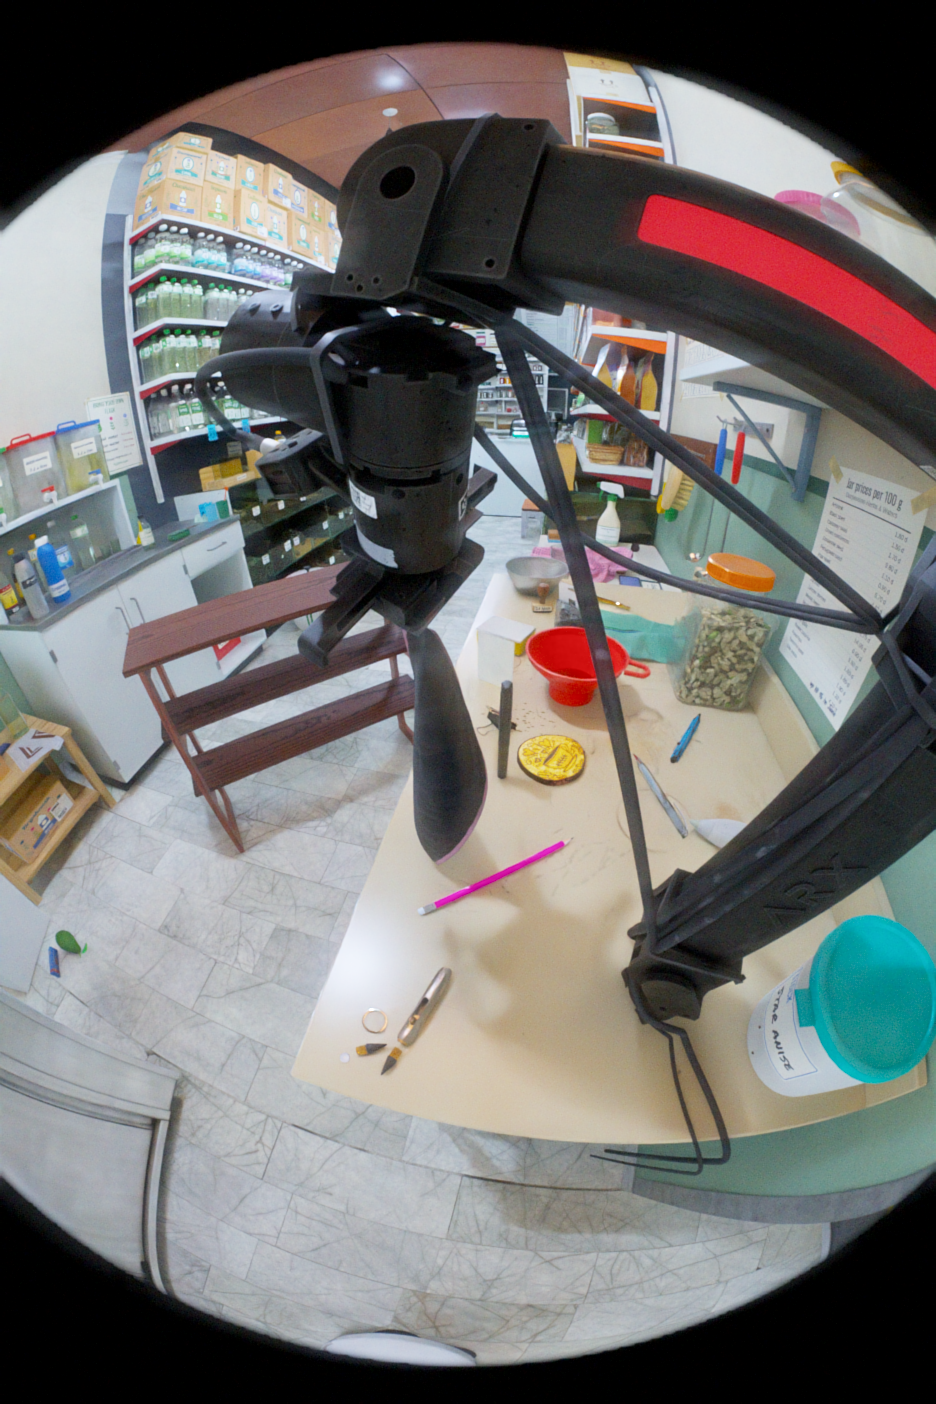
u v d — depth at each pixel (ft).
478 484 0.824
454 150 0.204
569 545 0.542
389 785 5.443
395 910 1.302
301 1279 1.203
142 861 4.344
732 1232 1.326
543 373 17.723
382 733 6.252
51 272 2.400
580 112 2.003
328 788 5.399
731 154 1.029
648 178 0.179
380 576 0.704
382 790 5.375
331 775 5.583
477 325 0.477
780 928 0.584
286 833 4.816
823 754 0.532
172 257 3.886
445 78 1.941
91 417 4.564
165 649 3.140
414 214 0.253
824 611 0.548
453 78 1.948
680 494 3.121
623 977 1.087
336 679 7.406
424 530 0.616
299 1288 1.108
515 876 1.398
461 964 1.158
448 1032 0.997
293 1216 1.726
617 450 4.672
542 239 0.257
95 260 3.019
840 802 0.384
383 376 0.389
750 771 1.731
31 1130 0.842
